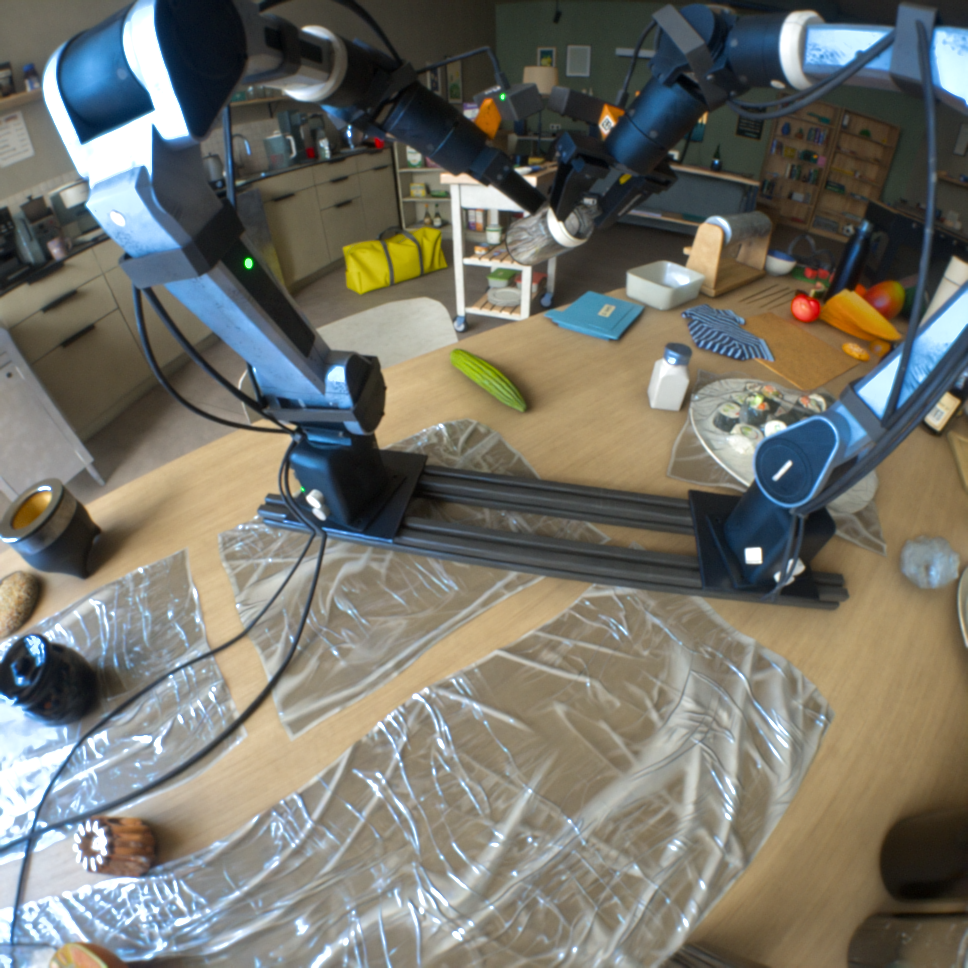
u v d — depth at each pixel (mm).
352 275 2787
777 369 695
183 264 179
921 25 89
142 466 1697
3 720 291
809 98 172
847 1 2054
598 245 3630
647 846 252
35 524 353
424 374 692
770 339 779
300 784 292
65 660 302
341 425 362
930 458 526
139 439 1840
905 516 449
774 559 329
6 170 1242
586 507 450
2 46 858
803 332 813
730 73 224
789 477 290
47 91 109
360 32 2931
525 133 5934
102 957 146
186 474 548
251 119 2485
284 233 2639
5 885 179
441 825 273
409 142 344
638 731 315
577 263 3239
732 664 347
